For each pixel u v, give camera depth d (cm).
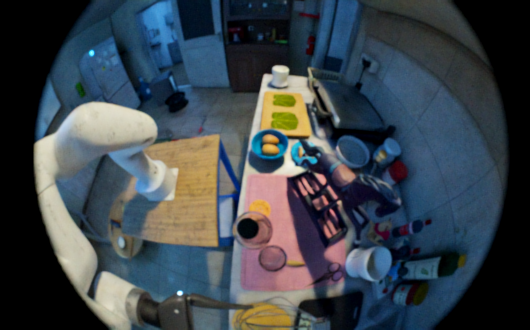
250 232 16.7
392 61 39.9
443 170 21.3
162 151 52.1
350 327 14.4
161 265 81.7
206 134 173.4
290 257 30.3
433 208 22.9
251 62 181.9
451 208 15.6
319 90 58.4
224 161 70.0
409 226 25.4
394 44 34.7
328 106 50.4
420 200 29.5
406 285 16.7
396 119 44.5
